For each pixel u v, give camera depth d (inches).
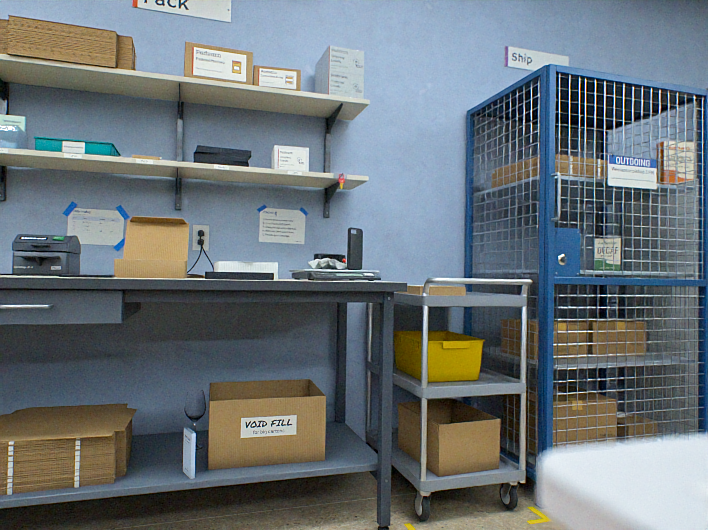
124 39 78.26
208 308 90.89
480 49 108.08
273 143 94.79
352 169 99.25
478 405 106.58
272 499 82.14
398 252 101.82
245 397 84.06
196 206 90.56
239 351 92.36
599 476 18.27
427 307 74.20
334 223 98.01
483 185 107.77
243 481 68.35
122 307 62.27
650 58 121.73
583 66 115.91
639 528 15.05
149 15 88.76
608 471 18.77
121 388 86.50
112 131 86.72
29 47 73.22
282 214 95.03
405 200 102.45
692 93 90.37
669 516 15.25
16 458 61.98
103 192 86.16
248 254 93.11
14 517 74.69
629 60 119.85
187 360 89.70
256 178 88.14
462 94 106.64
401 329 101.75
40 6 83.82
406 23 103.13
